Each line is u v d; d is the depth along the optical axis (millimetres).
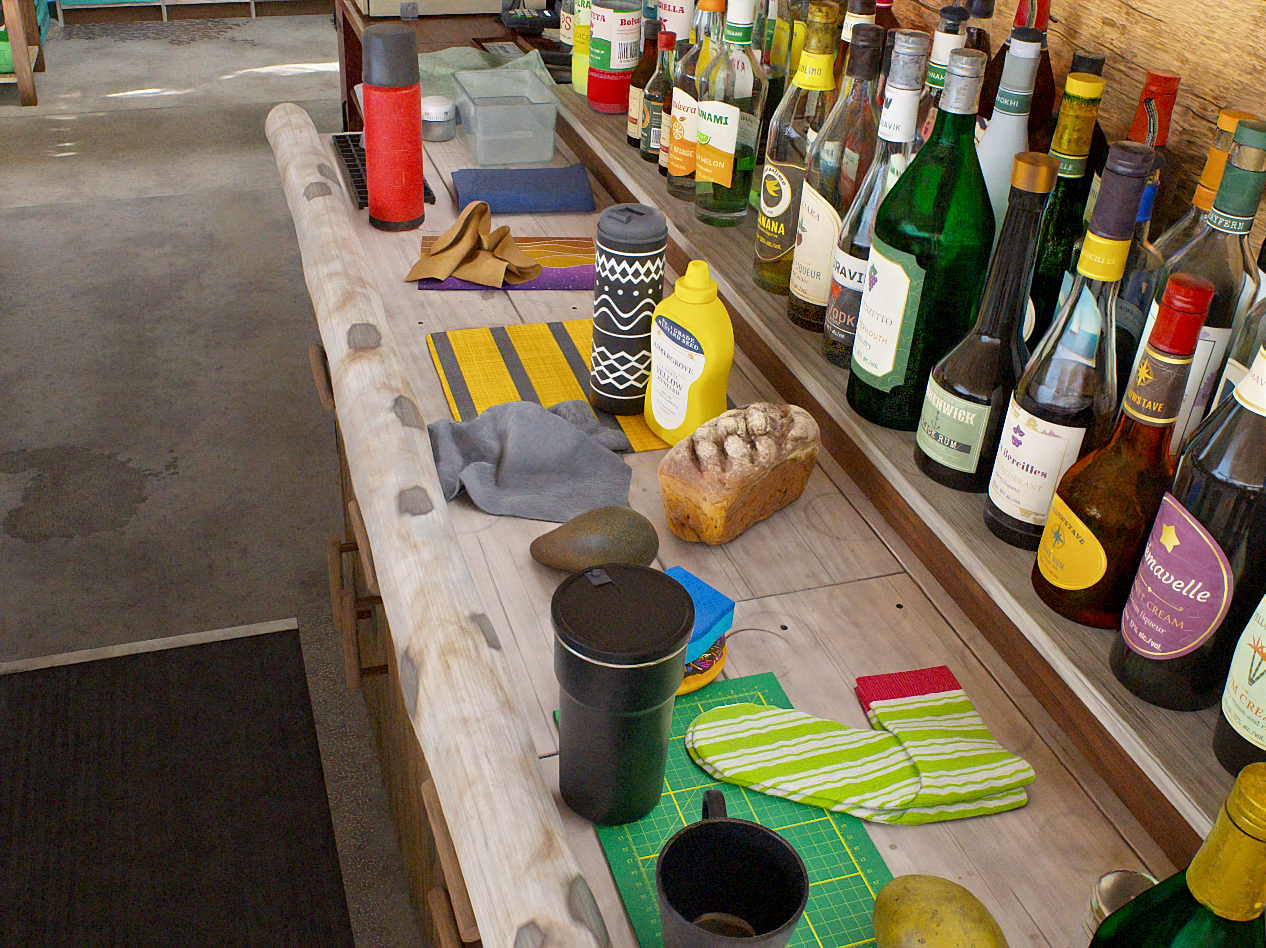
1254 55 1122
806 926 784
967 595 1055
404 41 1558
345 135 1980
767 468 1091
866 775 884
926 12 1640
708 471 1071
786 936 692
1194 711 883
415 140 1635
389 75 1571
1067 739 943
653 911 788
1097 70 1225
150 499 2739
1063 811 882
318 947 1813
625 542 1028
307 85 5380
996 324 1043
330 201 1626
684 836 738
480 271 1551
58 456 2860
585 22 1975
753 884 758
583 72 2017
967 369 1059
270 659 2324
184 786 2054
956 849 848
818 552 1128
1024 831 864
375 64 1566
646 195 1681
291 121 1907
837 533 1155
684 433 1239
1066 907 811
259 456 2909
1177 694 870
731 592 1072
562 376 1371
